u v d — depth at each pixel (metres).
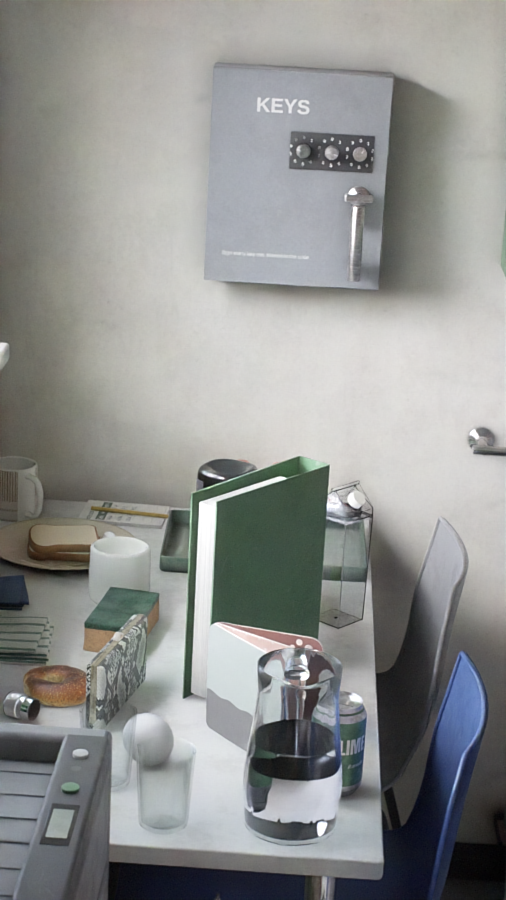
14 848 1.754
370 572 3.055
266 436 3.302
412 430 3.287
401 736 3.045
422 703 3.044
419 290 3.212
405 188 3.161
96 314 3.250
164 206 3.188
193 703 2.531
